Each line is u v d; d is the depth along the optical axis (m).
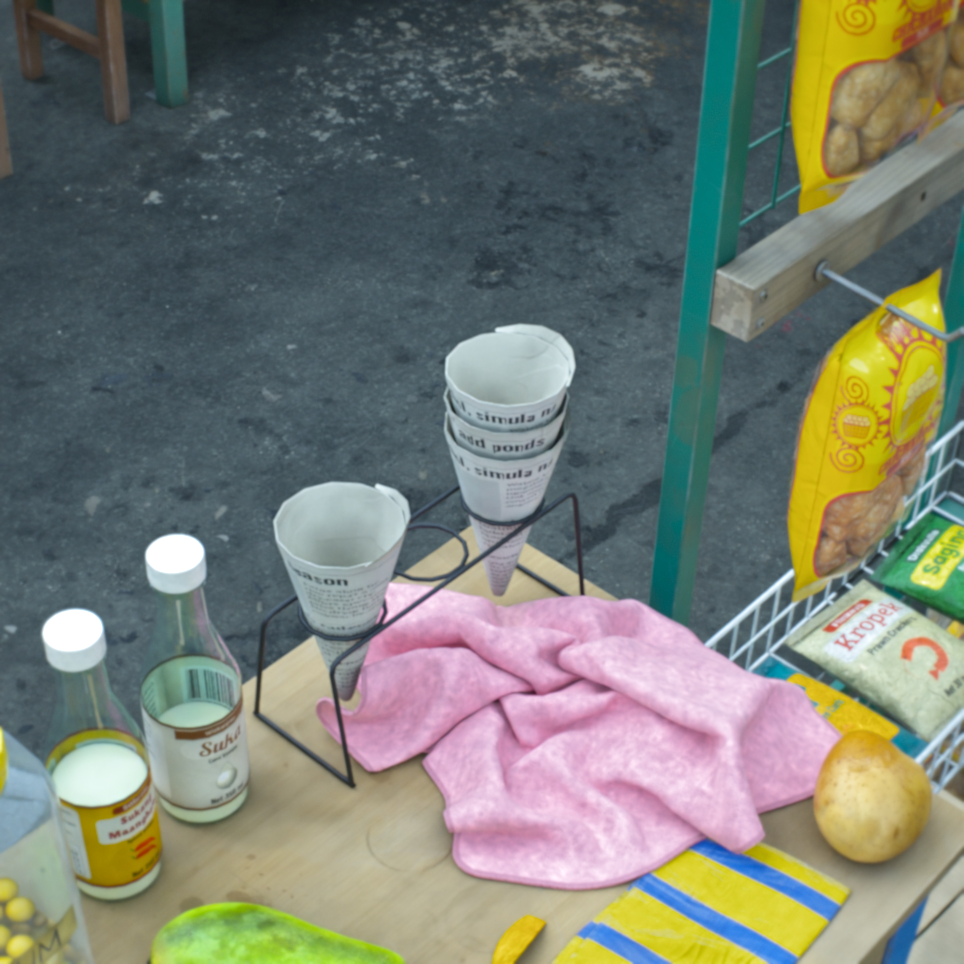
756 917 1.104
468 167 3.238
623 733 1.192
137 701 2.249
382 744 1.206
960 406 2.732
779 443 2.656
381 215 3.111
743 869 1.133
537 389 1.222
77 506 2.526
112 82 3.289
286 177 3.205
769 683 1.209
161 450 2.622
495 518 1.231
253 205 3.132
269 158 3.255
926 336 1.248
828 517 1.290
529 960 1.083
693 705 1.155
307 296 2.922
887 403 1.224
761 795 1.173
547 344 1.205
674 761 1.162
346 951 1.033
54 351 2.803
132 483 2.565
